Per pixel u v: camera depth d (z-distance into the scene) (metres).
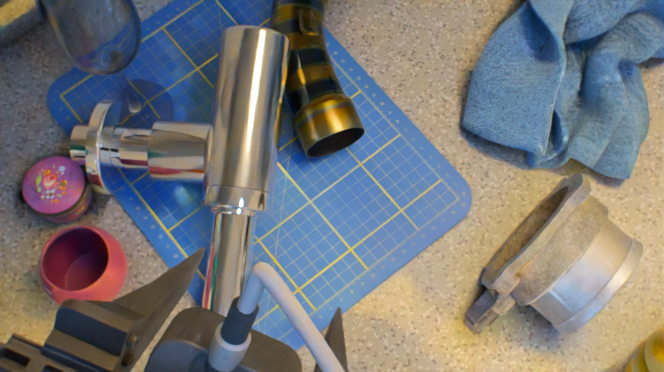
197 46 0.841
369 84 0.826
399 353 0.747
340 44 0.840
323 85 0.771
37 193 0.764
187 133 0.738
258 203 0.726
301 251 0.774
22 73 0.838
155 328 0.448
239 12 0.852
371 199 0.789
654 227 0.779
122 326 0.396
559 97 0.773
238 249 0.727
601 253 0.682
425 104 0.821
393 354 0.746
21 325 0.759
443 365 0.743
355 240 0.776
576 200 0.672
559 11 0.764
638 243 0.705
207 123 0.747
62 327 0.405
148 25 0.849
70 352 0.402
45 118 0.822
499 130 0.784
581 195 0.671
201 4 0.856
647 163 0.799
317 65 0.776
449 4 0.855
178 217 0.786
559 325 0.705
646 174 0.795
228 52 0.742
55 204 0.762
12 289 0.770
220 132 0.732
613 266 0.681
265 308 0.758
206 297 0.725
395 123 0.812
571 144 0.776
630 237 0.716
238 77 0.734
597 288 0.679
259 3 0.855
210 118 0.748
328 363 0.282
